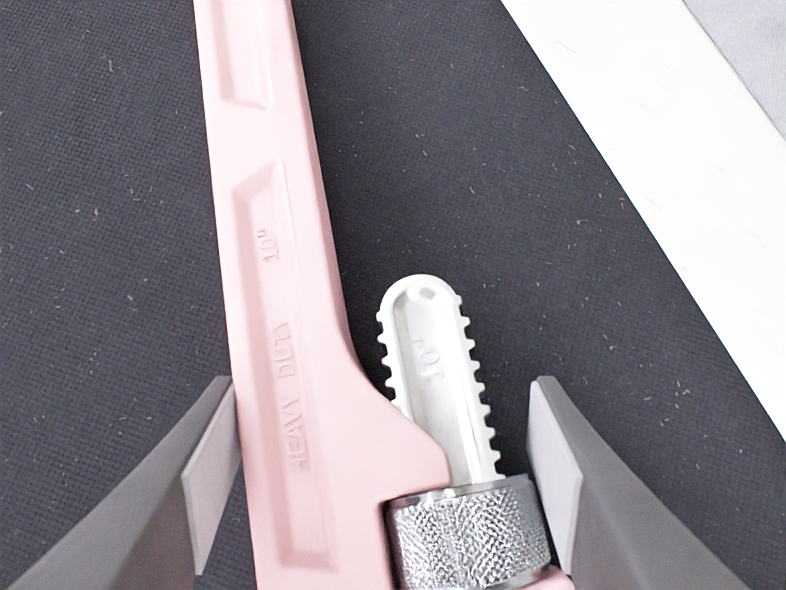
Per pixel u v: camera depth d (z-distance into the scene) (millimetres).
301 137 142
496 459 121
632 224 158
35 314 150
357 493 119
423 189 160
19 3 175
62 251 155
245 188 140
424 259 155
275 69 148
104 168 161
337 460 121
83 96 167
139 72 169
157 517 89
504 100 168
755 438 144
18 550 136
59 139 163
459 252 156
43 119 165
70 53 171
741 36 173
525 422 144
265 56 149
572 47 174
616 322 151
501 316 151
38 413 144
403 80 169
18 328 149
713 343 150
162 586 90
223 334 149
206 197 159
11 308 151
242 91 150
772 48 172
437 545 111
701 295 154
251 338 130
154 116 165
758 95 167
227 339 149
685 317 152
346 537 117
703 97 170
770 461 142
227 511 138
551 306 152
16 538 136
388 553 120
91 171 161
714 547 137
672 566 78
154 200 159
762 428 144
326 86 168
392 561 123
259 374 128
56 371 146
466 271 154
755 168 164
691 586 75
